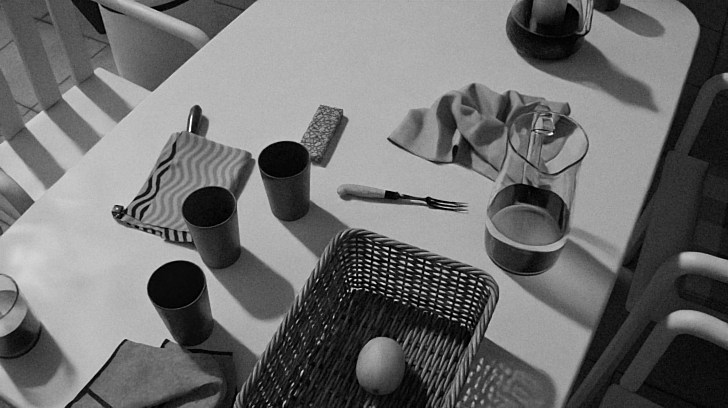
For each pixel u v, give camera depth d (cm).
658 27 136.8
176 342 92.4
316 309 88.4
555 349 90.6
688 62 129.4
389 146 115.3
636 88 124.3
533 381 87.7
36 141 160.6
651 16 139.3
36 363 90.2
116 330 93.6
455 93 114.2
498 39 133.8
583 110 120.4
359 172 111.7
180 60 185.1
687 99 231.1
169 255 101.8
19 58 253.7
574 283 97.2
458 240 102.6
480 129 111.8
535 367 89.0
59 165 155.1
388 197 107.2
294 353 85.4
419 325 92.6
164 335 93.1
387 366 82.9
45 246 103.1
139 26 174.5
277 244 102.8
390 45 132.8
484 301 87.1
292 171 106.0
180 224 104.4
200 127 119.2
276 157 103.7
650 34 135.2
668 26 137.1
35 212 107.6
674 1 143.3
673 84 125.1
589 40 133.6
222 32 136.9
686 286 126.1
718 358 167.3
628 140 115.5
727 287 125.5
